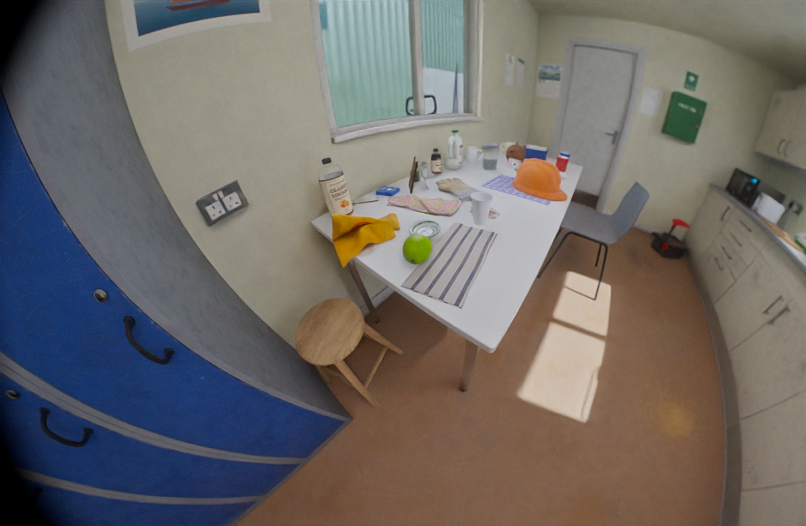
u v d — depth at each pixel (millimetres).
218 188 400
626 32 968
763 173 637
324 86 548
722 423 389
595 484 455
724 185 1051
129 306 93
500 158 1360
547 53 1597
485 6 833
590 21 1104
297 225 684
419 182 957
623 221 1056
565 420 710
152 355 110
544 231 607
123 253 93
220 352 253
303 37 376
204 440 191
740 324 561
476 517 435
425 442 686
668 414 580
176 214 304
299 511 369
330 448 622
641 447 512
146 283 129
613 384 796
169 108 188
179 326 172
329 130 653
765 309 391
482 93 1263
